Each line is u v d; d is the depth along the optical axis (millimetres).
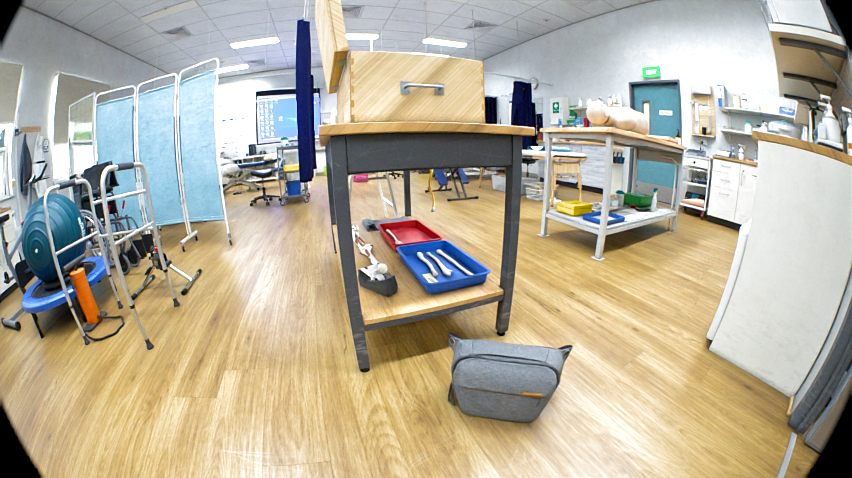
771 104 1406
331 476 487
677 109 3088
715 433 348
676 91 3007
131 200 1773
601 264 1659
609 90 4243
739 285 594
